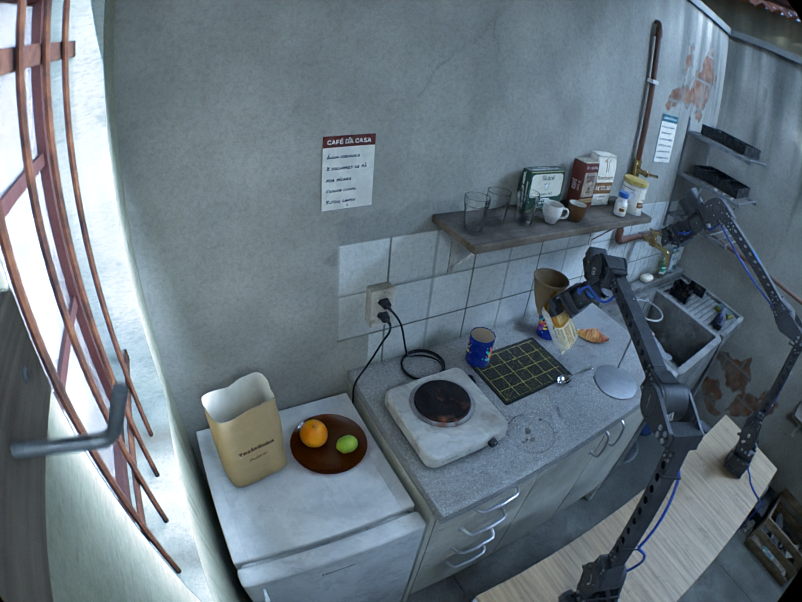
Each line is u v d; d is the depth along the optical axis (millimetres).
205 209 911
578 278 1724
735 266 1854
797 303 1490
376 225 1147
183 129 795
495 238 1117
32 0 356
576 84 1198
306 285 1142
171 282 954
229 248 987
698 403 2187
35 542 111
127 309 779
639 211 1407
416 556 1179
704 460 1108
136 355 837
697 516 933
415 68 960
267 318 1136
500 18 972
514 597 805
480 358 1391
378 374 1362
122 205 753
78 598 146
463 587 1558
